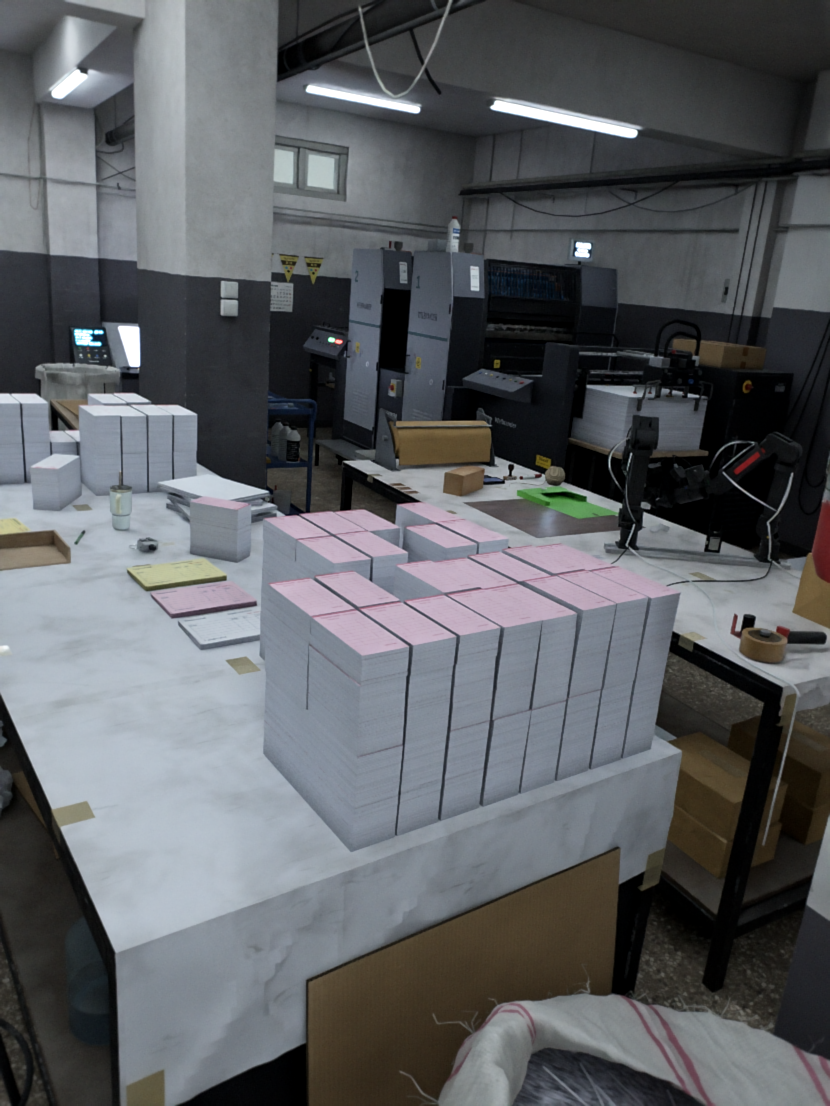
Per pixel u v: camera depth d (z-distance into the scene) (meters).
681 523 6.380
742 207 6.865
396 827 1.285
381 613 1.295
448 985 1.355
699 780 2.442
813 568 2.458
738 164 6.675
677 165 7.396
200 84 3.715
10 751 2.672
